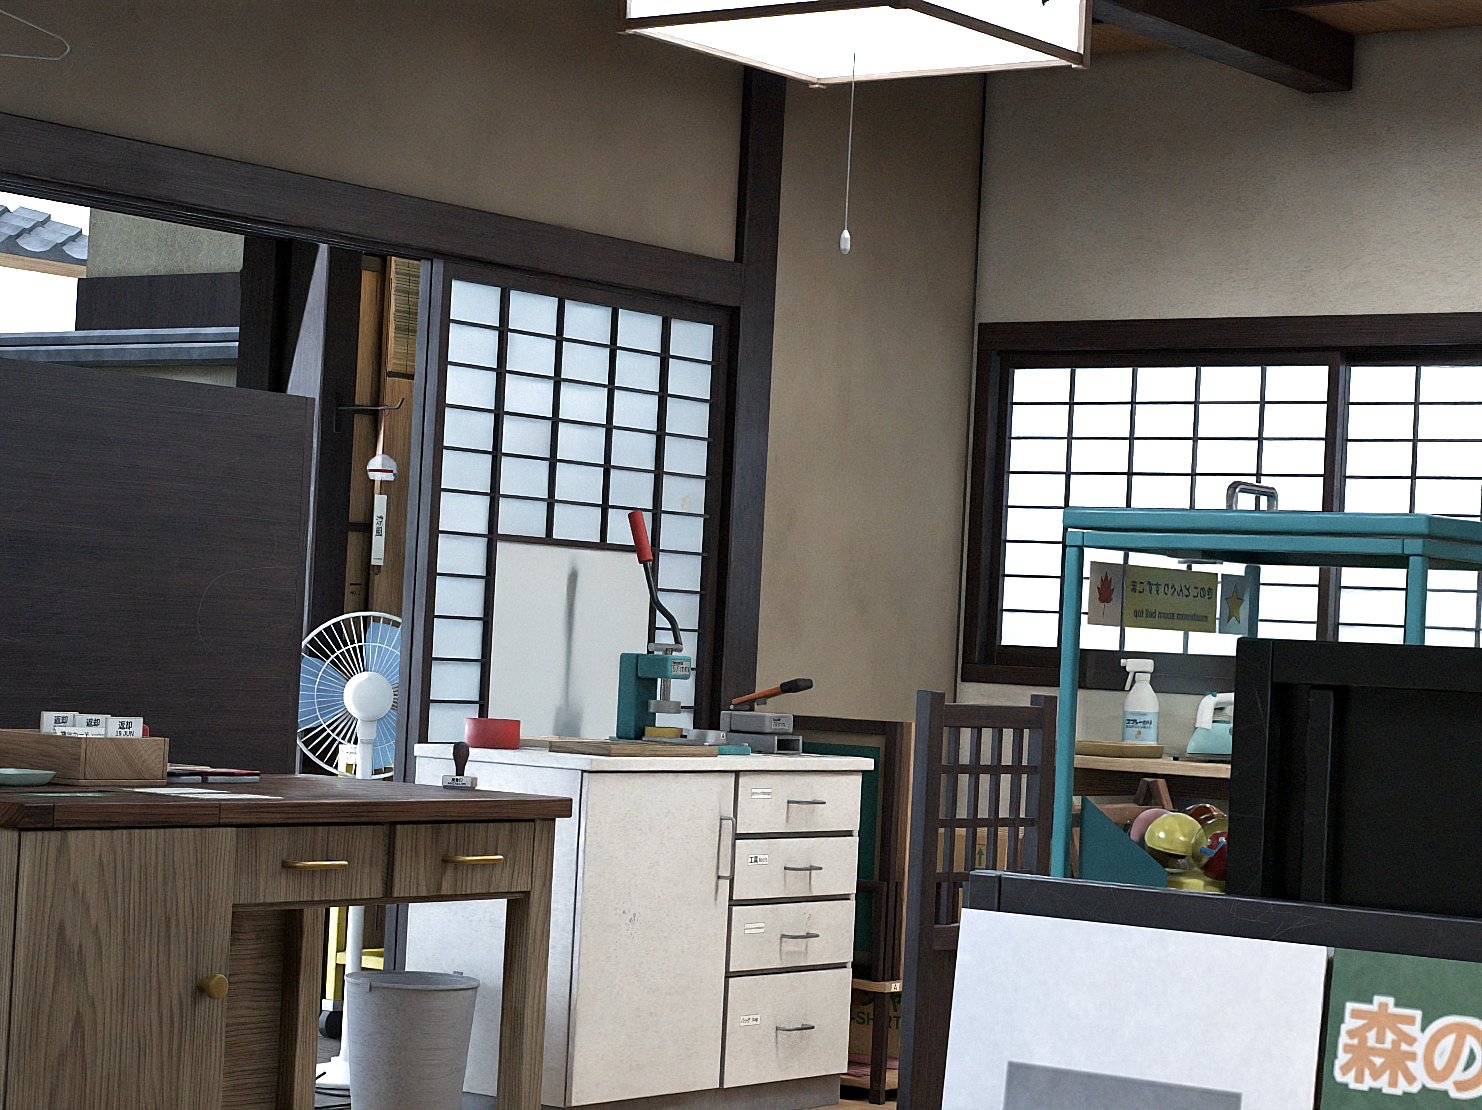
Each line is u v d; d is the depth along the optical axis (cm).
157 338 1000.1
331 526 809.0
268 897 406.0
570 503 703.0
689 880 654.0
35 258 1450.3
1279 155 771.7
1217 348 781.4
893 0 409.6
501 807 437.5
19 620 437.6
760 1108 679.7
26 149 576.1
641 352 721.1
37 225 1508.8
